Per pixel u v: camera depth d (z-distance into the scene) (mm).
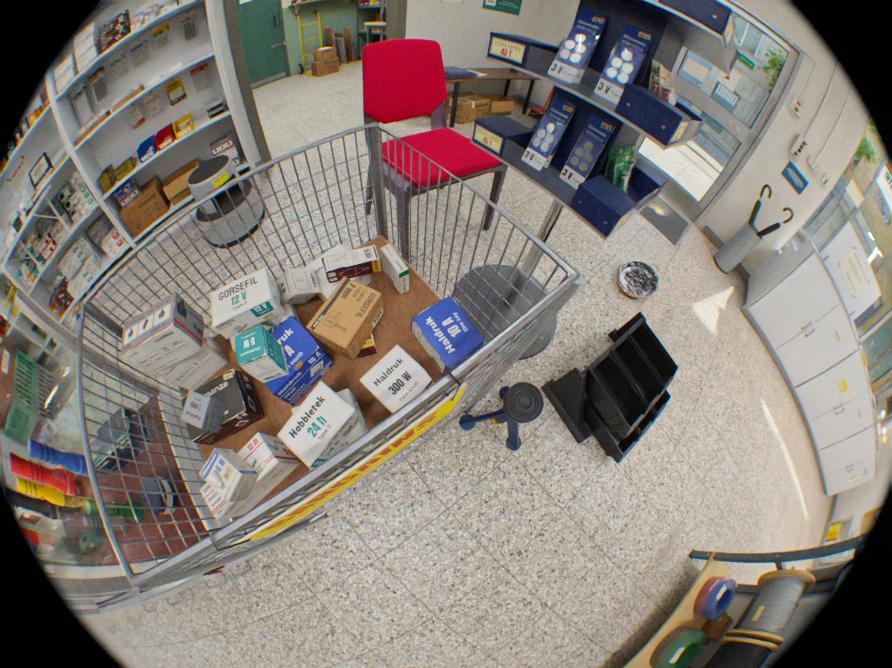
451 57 1737
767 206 1173
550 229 782
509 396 740
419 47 817
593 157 467
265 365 369
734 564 623
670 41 222
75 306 756
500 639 593
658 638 420
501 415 865
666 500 863
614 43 279
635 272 1420
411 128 1969
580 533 811
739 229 1386
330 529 762
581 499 876
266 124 2011
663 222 1772
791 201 937
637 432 903
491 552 775
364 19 2770
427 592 687
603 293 1338
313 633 536
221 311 402
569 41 314
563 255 1428
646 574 700
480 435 973
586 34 289
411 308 608
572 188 533
